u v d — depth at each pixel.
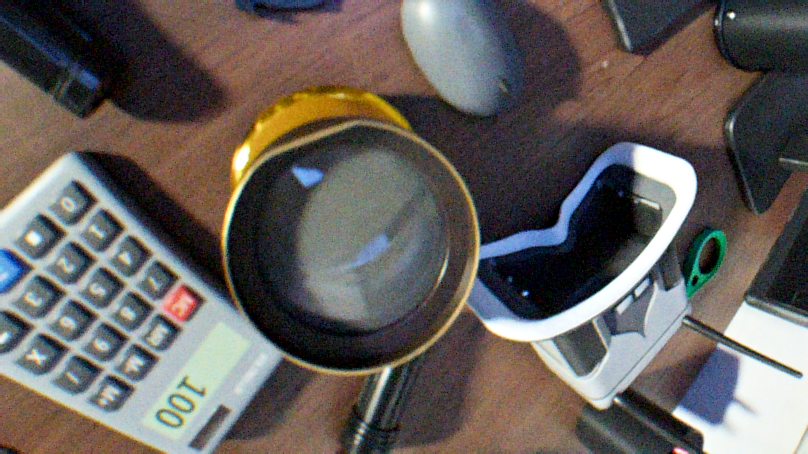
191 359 0.072
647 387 0.398
